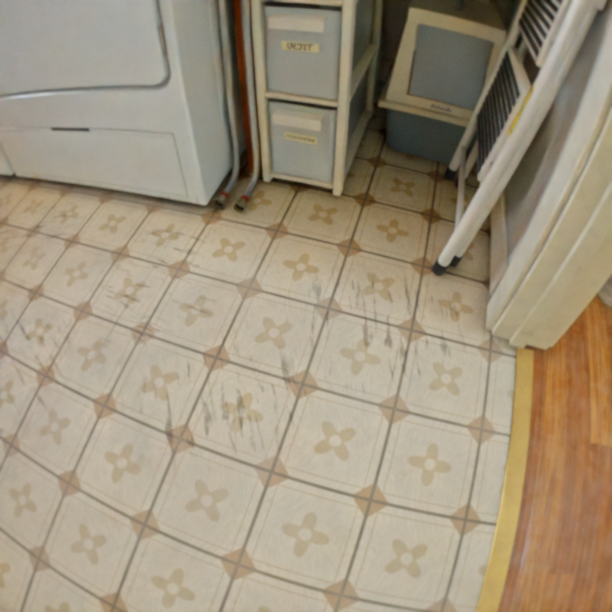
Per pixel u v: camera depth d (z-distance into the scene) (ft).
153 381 2.209
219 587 1.598
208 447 2.008
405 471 1.941
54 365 2.238
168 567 1.638
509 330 2.296
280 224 2.884
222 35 2.173
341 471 1.948
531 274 1.901
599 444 1.944
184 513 1.805
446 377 2.234
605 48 1.057
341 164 2.811
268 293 2.552
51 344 2.320
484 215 2.254
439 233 2.856
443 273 2.622
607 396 2.115
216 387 2.200
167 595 1.552
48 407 2.080
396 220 2.919
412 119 3.073
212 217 2.929
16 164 3.102
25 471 1.842
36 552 1.582
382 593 1.587
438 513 1.808
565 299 1.941
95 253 2.749
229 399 2.162
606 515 1.689
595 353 2.294
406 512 1.819
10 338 2.333
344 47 2.096
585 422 2.031
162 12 1.714
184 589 1.578
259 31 2.138
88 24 1.815
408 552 1.701
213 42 2.212
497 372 2.244
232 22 2.325
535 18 1.562
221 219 2.916
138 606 1.500
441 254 2.537
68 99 2.345
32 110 2.496
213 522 1.787
